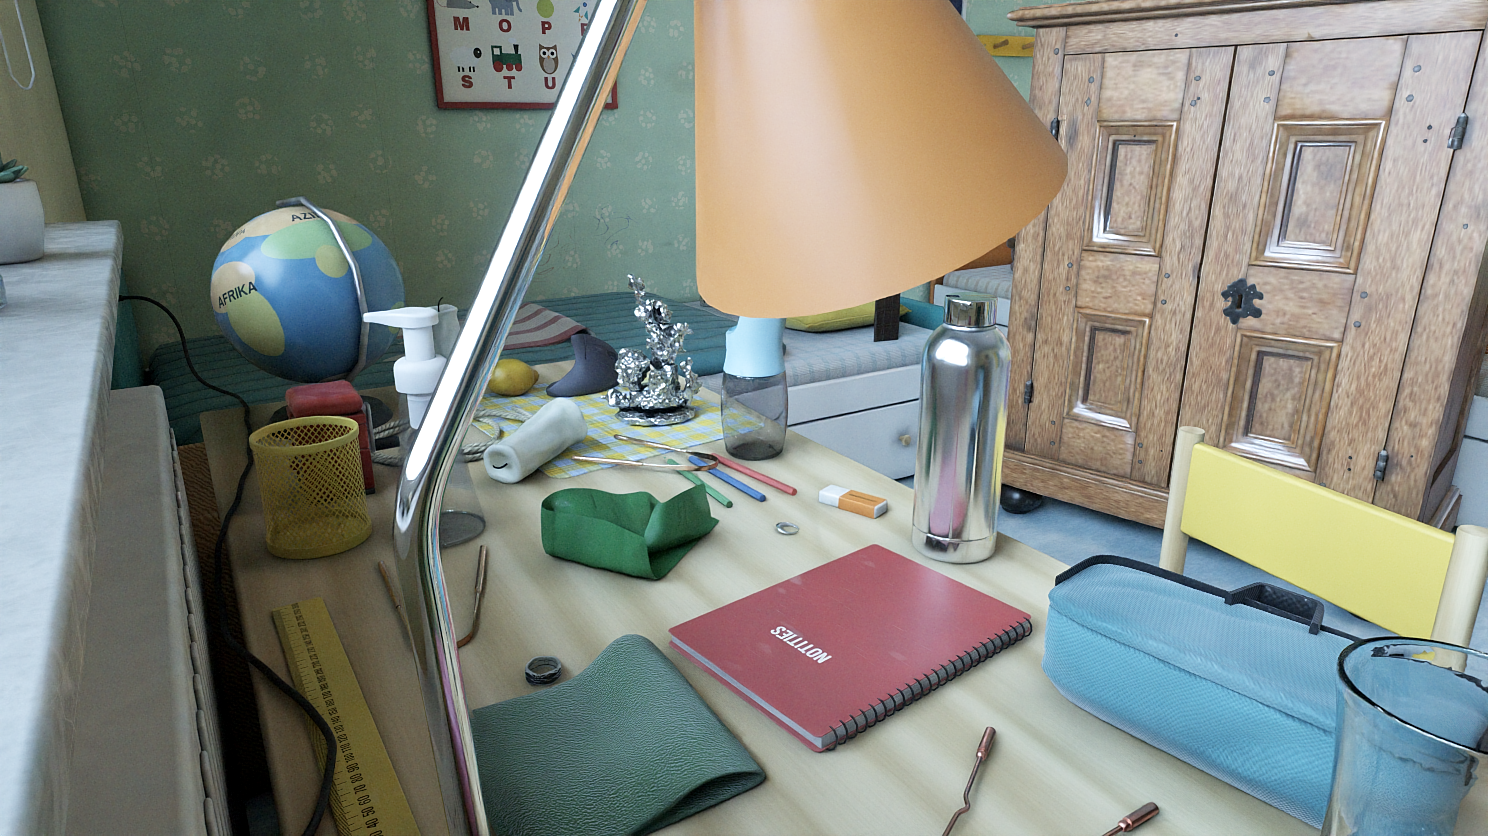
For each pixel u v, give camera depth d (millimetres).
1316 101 1721
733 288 279
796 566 750
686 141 2973
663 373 1080
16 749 194
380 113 2492
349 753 531
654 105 2885
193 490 1533
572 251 2869
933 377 718
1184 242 1925
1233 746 492
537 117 2708
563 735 538
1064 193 2073
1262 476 885
